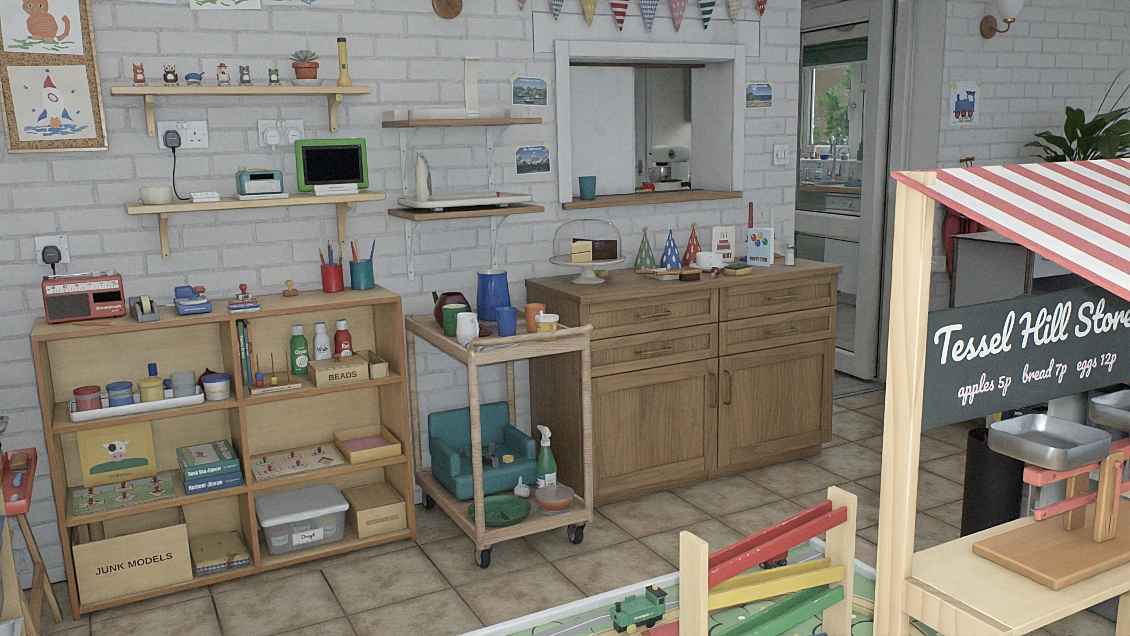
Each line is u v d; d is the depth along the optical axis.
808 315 3.572
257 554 2.847
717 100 3.827
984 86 4.435
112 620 2.626
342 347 3.072
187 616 2.638
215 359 2.965
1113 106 4.526
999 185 0.966
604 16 3.410
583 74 3.622
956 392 1.053
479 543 2.799
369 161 3.092
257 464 2.958
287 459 2.996
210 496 2.746
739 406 3.497
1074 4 4.639
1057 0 4.573
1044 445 0.972
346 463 2.974
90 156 2.703
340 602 2.698
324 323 3.037
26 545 2.804
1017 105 4.571
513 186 3.361
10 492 2.289
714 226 3.823
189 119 2.810
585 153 3.689
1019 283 3.703
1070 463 0.965
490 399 3.469
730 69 3.726
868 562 2.860
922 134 4.439
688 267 3.628
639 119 8.728
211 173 2.867
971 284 3.920
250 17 2.839
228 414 3.015
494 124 2.981
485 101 3.251
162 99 2.765
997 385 1.086
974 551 1.076
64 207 2.694
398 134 3.122
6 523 2.081
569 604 1.683
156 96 2.755
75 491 2.767
